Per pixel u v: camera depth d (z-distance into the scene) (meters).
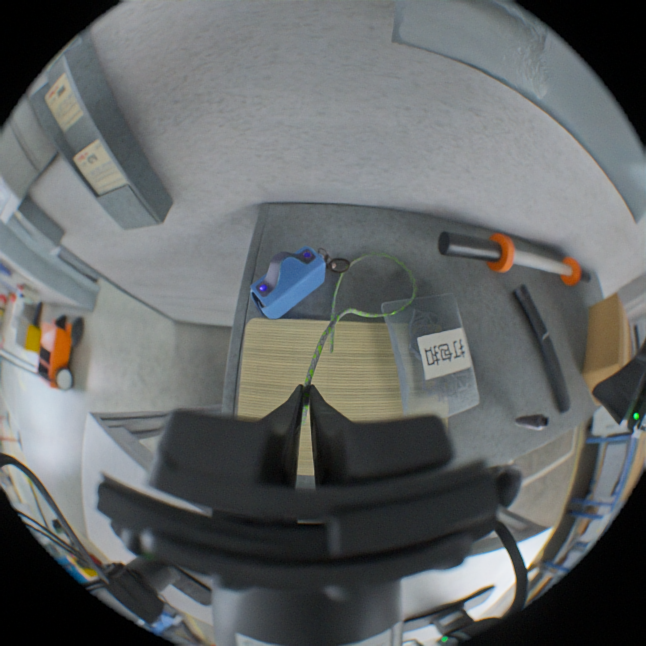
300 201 0.338
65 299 1.022
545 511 0.575
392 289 0.283
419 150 0.223
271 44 0.108
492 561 0.100
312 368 0.132
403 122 0.190
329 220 0.321
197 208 0.348
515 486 0.631
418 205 0.317
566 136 0.096
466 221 0.326
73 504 0.544
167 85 0.127
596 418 0.691
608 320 0.182
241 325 0.268
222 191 0.314
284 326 0.264
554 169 0.157
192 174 0.273
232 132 0.214
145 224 0.300
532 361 0.242
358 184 0.295
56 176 0.169
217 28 0.075
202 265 0.551
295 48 0.114
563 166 0.141
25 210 0.159
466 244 0.257
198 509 0.163
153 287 0.713
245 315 0.273
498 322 0.265
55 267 0.788
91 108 0.083
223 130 0.209
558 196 0.194
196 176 0.278
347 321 0.265
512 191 0.233
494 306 0.274
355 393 0.237
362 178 0.284
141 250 0.472
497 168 0.208
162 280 0.651
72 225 0.322
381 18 0.071
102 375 1.053
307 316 0.272
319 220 0.321
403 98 0.160
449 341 0.221
